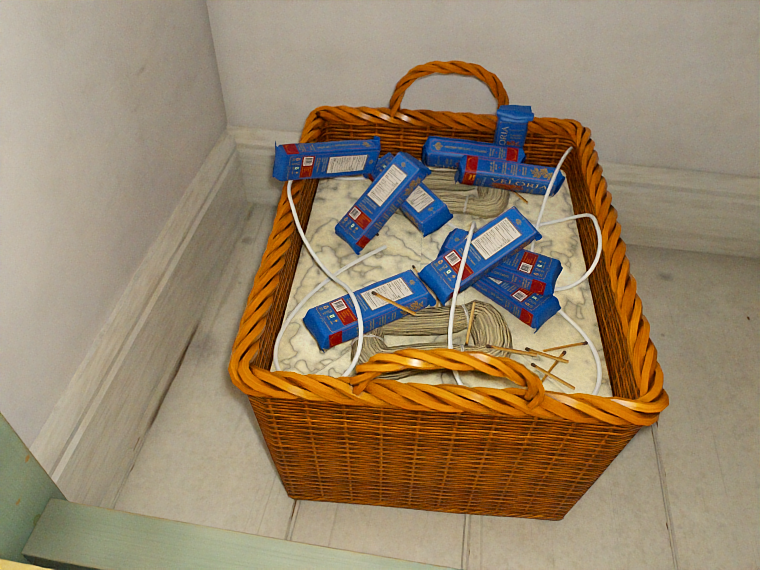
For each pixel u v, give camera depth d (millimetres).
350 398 466
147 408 726
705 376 763
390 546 615
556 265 574
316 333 527
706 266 902
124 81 625
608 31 739
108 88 599
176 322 781
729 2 693
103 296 636
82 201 579
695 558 607
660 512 640
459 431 499
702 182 847
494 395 459
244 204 986
